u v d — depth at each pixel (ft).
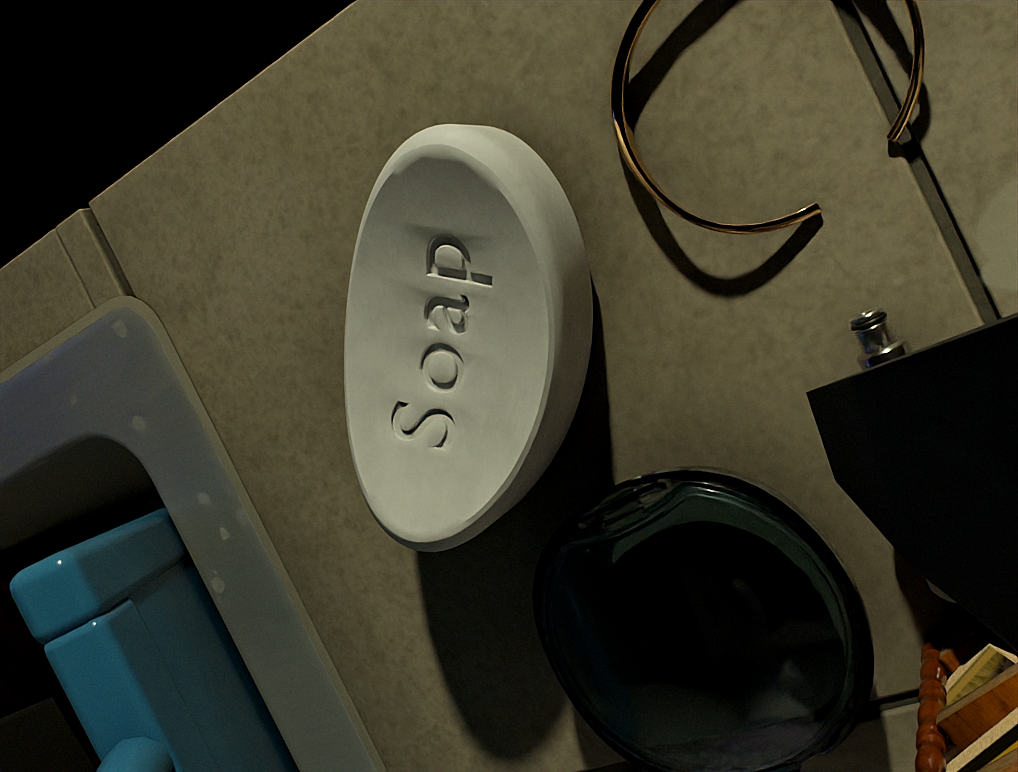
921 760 0.566
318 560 0.900
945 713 0.590
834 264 0.666
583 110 0.709
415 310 0.704
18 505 1.272
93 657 0.703
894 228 0.646
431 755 0.900
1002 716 0.573
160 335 0.910
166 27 4.194
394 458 0.724
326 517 0.885
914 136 0.633
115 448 1.158
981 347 0.204
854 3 0.625
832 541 0.709
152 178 0.875
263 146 0.822
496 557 0.824
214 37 4.112
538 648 0.828
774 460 0.713
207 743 0.789
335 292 0.827
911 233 0.643
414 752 0.907
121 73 4.341
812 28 0.638
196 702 0.808
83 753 0.324
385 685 0.902
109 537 0.794
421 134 0.651
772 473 0.715
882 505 0.285
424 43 0.745
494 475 0.696
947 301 0.643
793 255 0.675
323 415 0.860
